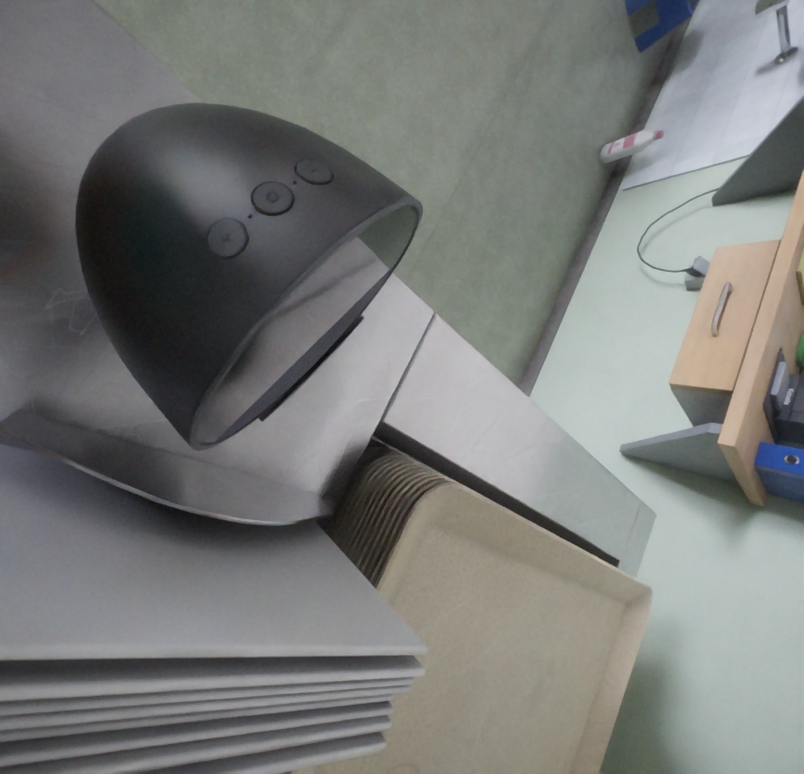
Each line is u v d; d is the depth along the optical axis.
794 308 0.882
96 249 0.093
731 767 0.808
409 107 1.199
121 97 0.163
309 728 0.123
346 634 0.126
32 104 0.148
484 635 0.304
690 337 0.889
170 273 0.084
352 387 0.247
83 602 0.091
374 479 0.263
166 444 0.189
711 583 0.964
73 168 0.157
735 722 0.833
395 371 0.265
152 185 0.087
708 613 0.942
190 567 0.125
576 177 1.757
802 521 0.904
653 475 1.167
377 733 0.143
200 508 0.139
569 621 0.386
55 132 0.153
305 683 0.117
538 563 0.334
